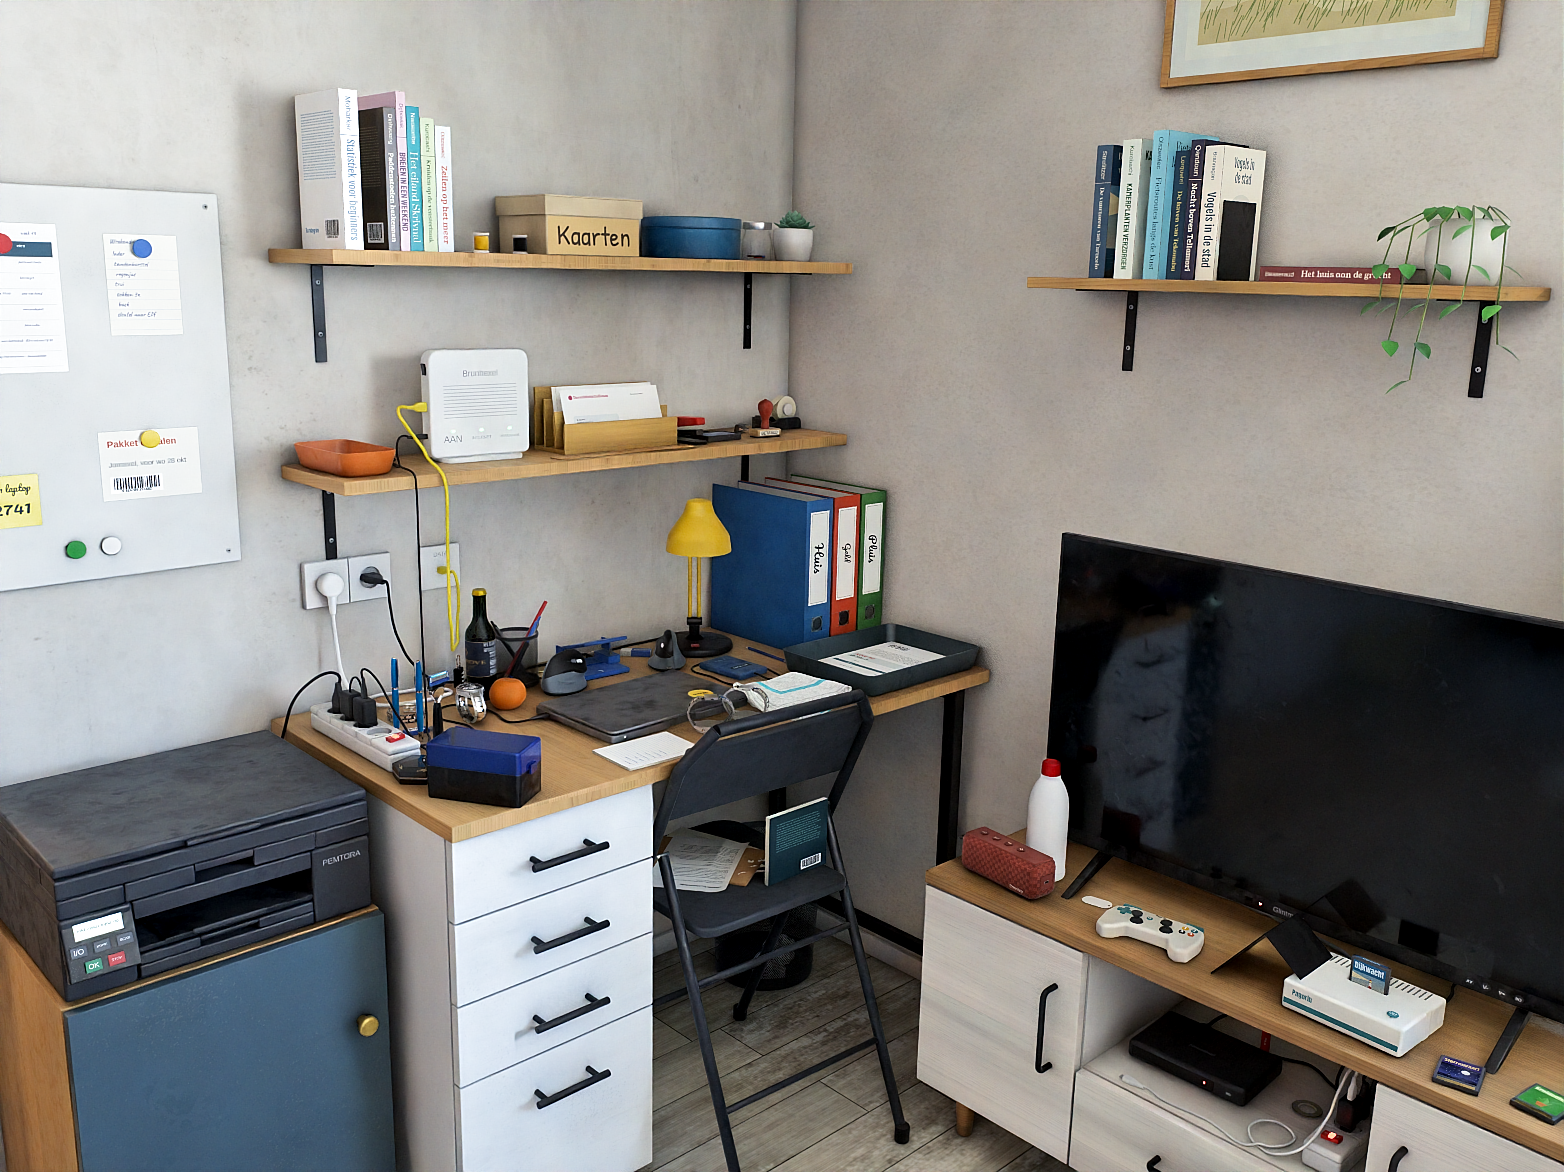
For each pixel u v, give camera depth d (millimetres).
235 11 2072
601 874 2092
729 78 2744
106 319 2012
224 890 1852
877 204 2742
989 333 2581
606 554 2741
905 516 2801
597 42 2518
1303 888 2024
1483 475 1967
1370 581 2109
